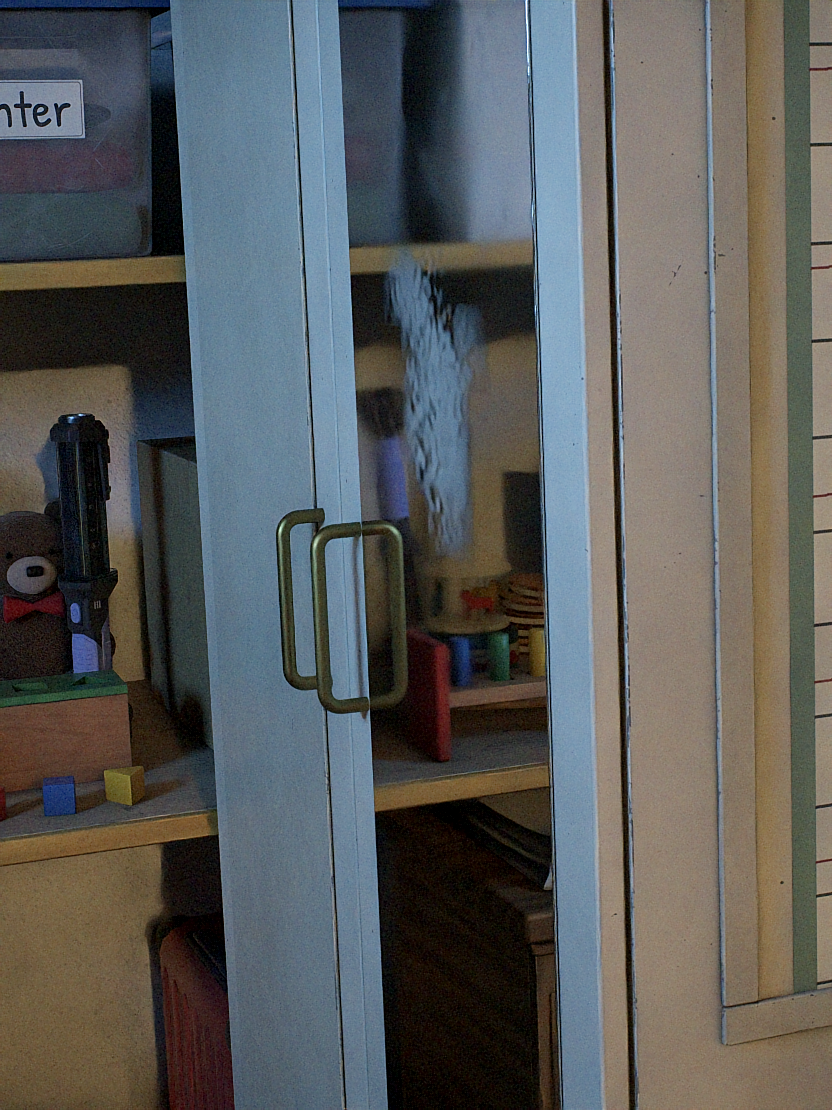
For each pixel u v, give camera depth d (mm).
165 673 2269
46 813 1881
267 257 1482
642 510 1022
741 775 1058
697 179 1006
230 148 1548
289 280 1436
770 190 1021
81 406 2384
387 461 1280
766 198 1021
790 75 1016
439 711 1233
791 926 1088
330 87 1323
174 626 2205
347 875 1454
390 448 1272
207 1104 2184
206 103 1601
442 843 1251
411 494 1244
